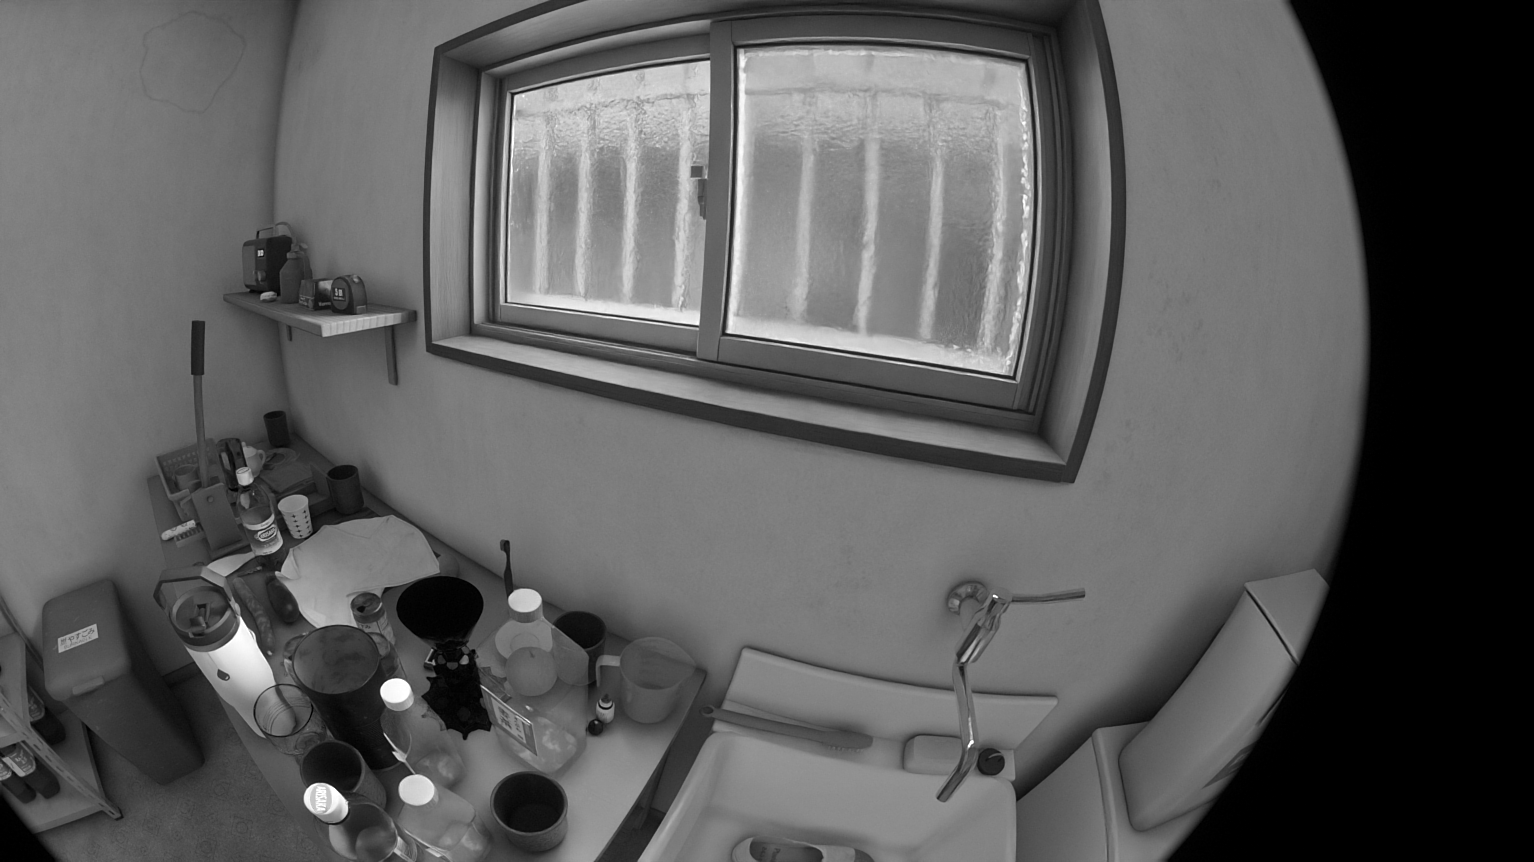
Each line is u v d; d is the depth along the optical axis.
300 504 0.783
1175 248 0.181
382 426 0.870
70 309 0.549
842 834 0.349
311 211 0.920
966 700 0.237
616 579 0.602
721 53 0.481
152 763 0.340
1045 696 0.268
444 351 0.686
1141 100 0.170
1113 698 0.197
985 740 0.303
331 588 0.628
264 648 0.438
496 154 0.739
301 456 1.084
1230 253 0.126
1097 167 0.234
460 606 0.468
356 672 0.387
